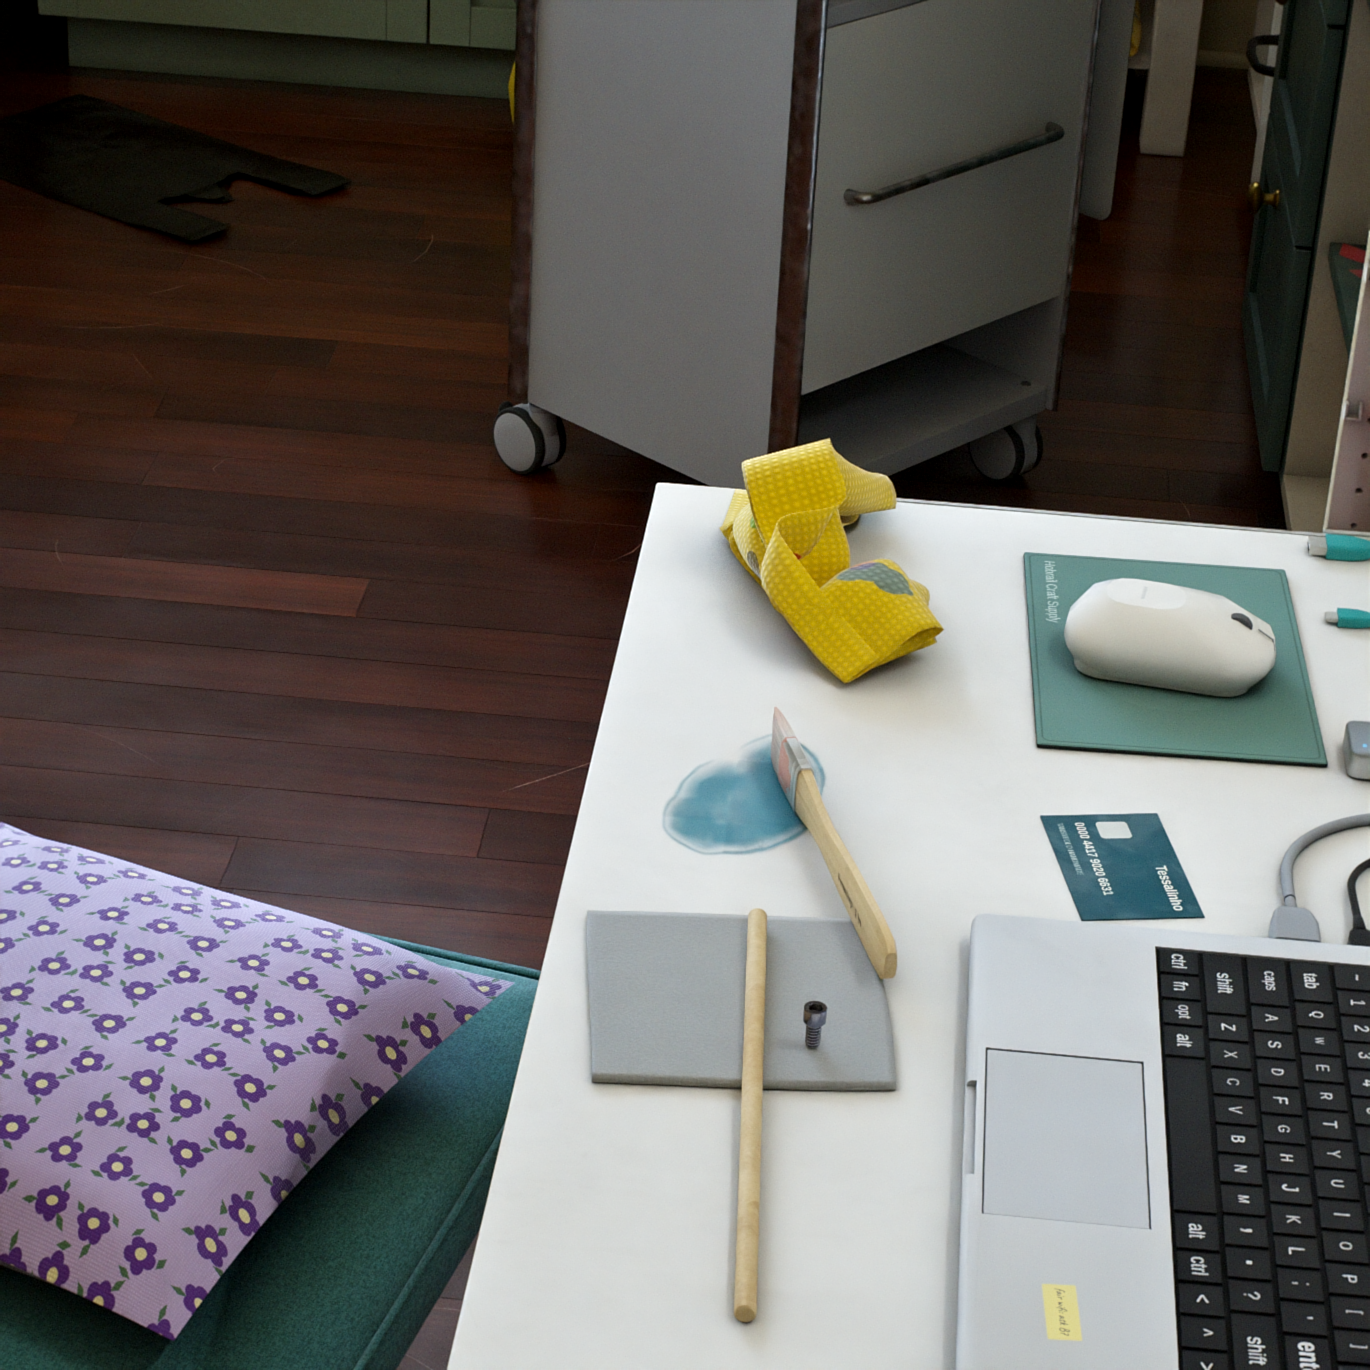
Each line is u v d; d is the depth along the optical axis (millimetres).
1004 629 1645
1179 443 3680
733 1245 1212
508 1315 1172
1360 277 2965
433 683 3123
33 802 2902
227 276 3973
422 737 3033
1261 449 3411
